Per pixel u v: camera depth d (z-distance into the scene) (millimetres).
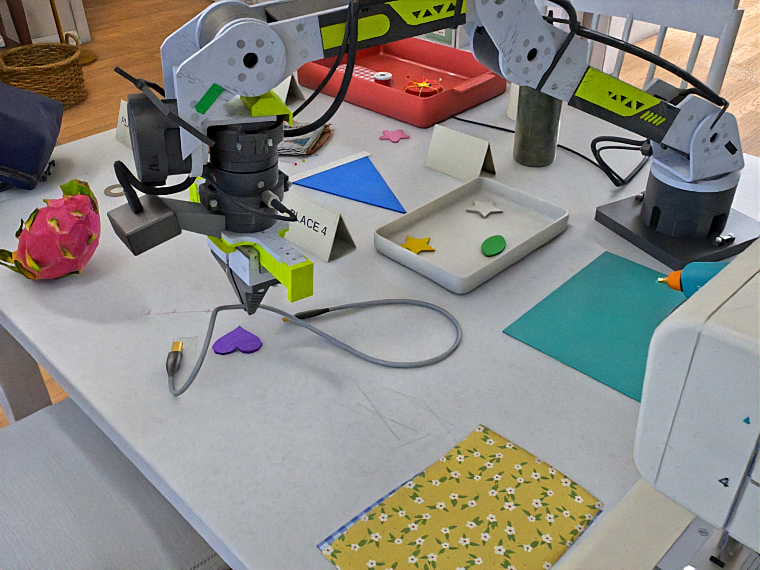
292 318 731
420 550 532
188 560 768
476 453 606
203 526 563
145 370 697
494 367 693
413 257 811
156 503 793
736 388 311
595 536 451
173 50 588
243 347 717
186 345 726
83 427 876
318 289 800
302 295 616
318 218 846
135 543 758
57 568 730
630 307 763
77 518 769
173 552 763
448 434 625
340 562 525
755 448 322
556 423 633
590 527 548
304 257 611
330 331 741
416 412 646
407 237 872
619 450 608
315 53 570
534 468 592
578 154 1057
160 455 611
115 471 819
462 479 584
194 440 623
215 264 843
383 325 747
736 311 314
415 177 1013
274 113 593
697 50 1327
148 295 796
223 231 636
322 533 546
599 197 959
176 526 777
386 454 608
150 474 613
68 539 751
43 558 737
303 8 577
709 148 786
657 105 728
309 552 533
